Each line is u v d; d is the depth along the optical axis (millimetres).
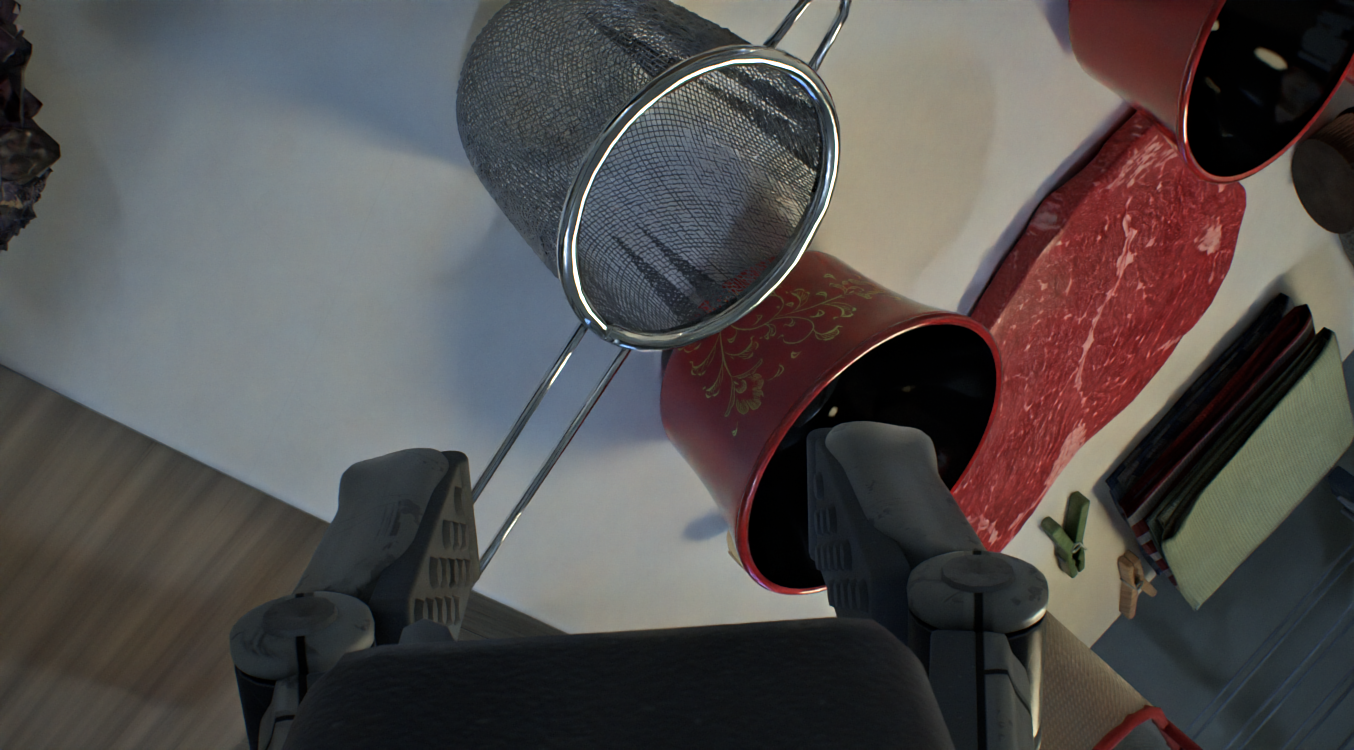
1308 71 556
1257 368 802
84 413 539
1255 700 2152
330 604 115
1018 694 105
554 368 372
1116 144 609
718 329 395
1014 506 722
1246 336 822
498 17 384
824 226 533
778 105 391
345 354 428
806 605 686
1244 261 771
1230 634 2213
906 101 521
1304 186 738
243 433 421
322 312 414
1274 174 736
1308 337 810
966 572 117
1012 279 611
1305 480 902
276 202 384
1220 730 2159
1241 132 557
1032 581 116
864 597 123
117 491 569
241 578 638
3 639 573
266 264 393
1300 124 555
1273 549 2235
